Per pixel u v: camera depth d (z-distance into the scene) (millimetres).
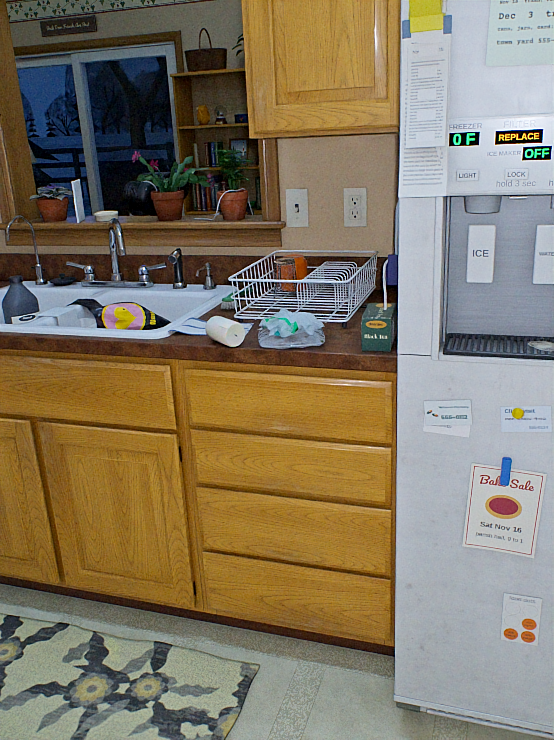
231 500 1815
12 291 2137
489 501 1401
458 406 1354
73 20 5447
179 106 5156
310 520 1759
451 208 1329
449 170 1214
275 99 1732
